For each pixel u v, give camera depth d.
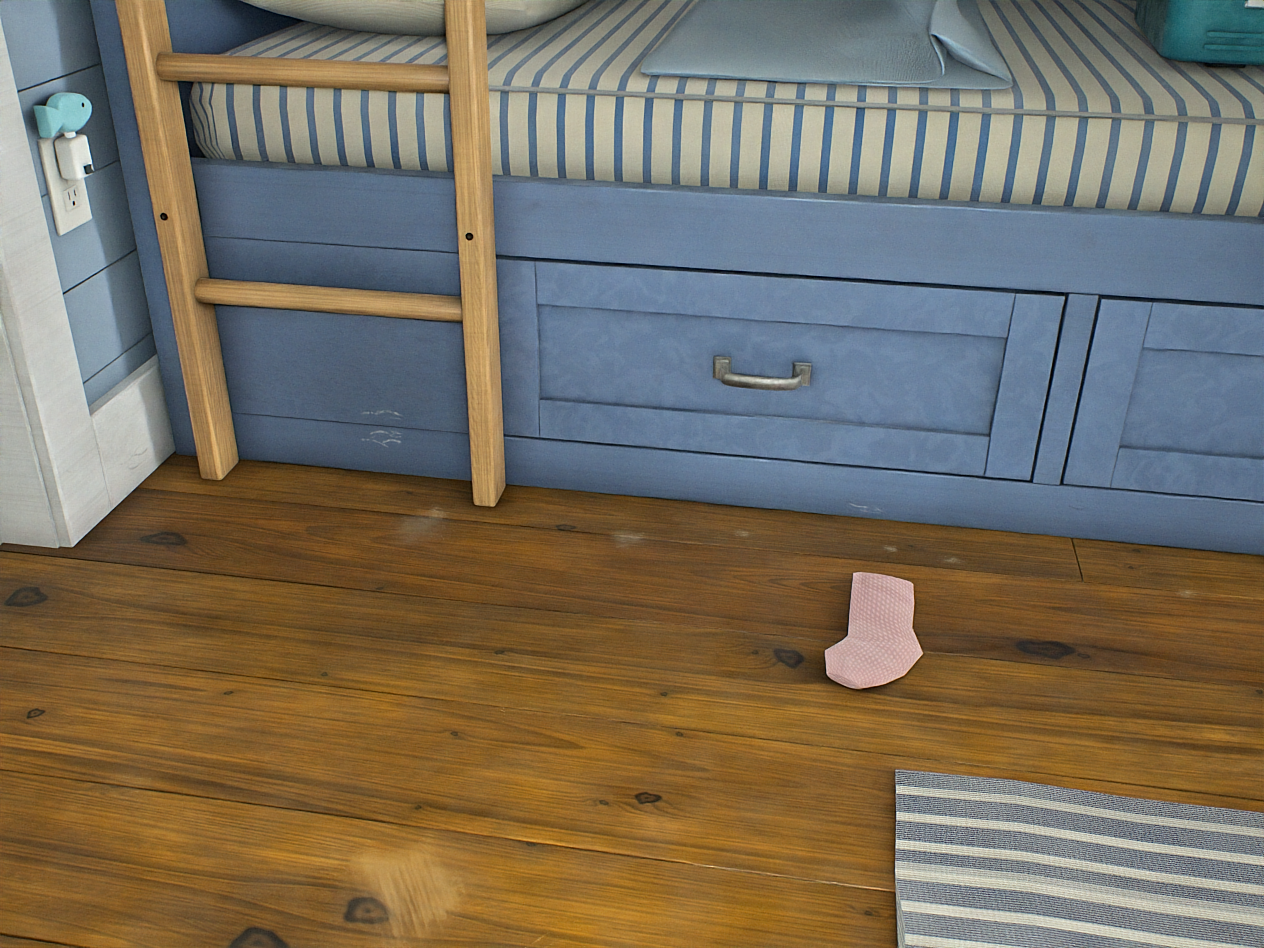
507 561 1.523
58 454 1.493
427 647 1.368
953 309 1.466
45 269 1.436
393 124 1.540
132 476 1.661
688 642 1.380
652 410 1.599
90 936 1.019
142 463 1.683
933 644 1.381
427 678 1.320
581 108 1.495
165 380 1.703
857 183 1.476
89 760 1.204
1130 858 1.093
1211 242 1.378
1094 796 1.161
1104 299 1.429
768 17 1.876
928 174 1.456
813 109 1.452
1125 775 1.198
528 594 1.460
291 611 1.426
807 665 1.345
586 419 1.623
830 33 1.747
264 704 1.280
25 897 1.055
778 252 1.470
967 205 1.413
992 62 1.438
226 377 1.689
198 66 1.430
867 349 1.517
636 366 1.582
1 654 1.351
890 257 1.449
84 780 1.181
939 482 1.577
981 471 1.560
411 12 1.666
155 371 1.695
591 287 1.533
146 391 1.677
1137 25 1.869
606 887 1.069
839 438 1.572
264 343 1.653
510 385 1.618
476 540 1.565
